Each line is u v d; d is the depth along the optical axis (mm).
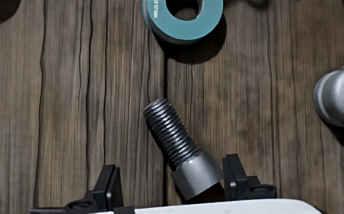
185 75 387
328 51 414
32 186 355
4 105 358
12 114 358
